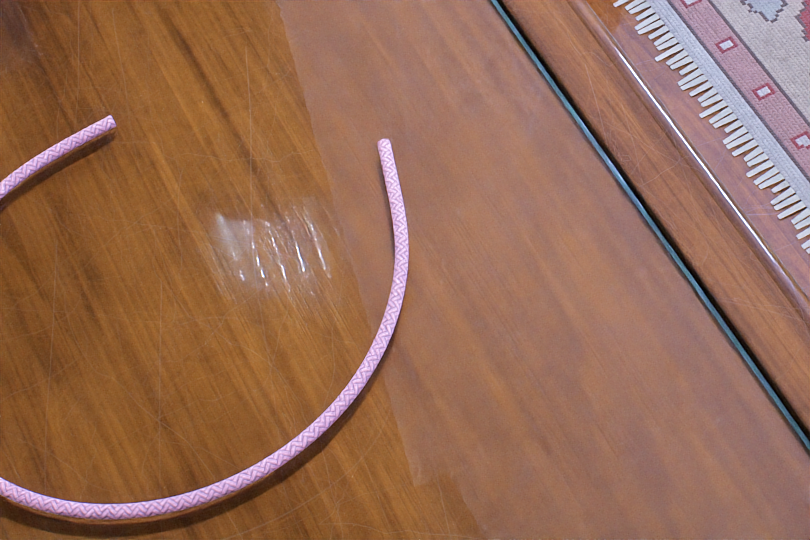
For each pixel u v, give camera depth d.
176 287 0.781
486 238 0.785
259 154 0.818
